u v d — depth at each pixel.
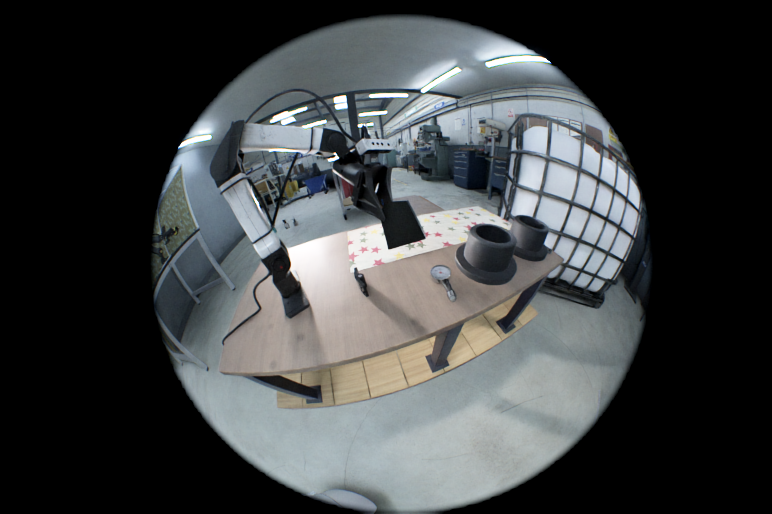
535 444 0.234
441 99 3.362
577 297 0.837
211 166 0.113
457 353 0.665
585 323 0.646
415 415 0.530
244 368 0.206
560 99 0.666
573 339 0.608
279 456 0.230
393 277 0.416
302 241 2.006
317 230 2.240
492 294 0.337
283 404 0.457
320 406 0.487
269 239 0.282
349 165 0.322
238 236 2.574
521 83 1.075
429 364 0.636
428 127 3.541
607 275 0.535
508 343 0.740
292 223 2.757
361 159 0.348
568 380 0.431
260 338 0.275
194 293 0.958
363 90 2.134
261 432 0.319
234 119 0.979
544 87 0.738
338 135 0.268
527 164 0.621
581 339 0.578
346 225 2.236
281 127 0.189
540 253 0.405
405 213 0.341
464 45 0.545
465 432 0.428
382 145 0.272
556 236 0.710
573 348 0.563
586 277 0.676
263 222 0.261
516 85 1.227
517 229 0.427
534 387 0.499
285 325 0.310
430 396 0.597
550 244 0.761
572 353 0.543
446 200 2.790
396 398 0.603
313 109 6.392
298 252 0.576
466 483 0.183
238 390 0.485
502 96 1.703
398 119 6.961
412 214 0.340
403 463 0.336
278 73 0.586
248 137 0.149
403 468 0.313
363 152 0.253
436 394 0.602
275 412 0.465
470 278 0.384
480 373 0.646
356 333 0.295
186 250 0.993
